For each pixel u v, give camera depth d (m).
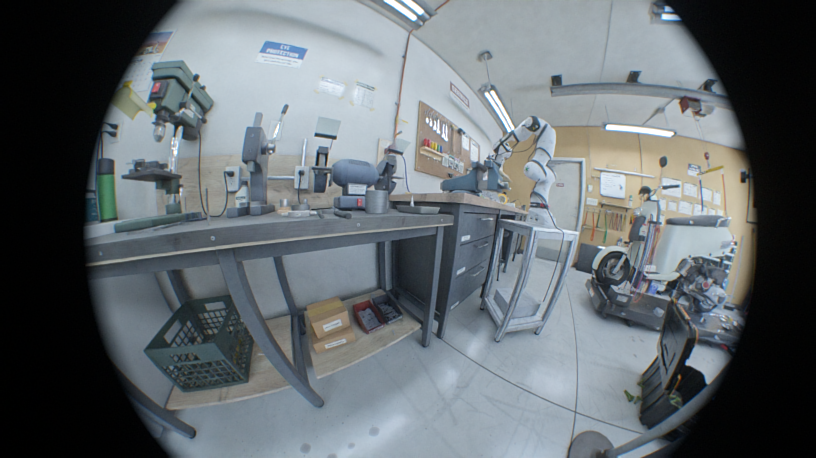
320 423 0.211
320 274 0.762
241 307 0.157
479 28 0.529
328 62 0.449
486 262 1.099
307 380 0.306
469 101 1.503
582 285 1.208
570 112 1.188
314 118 0.550
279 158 0.480
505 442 0.167
